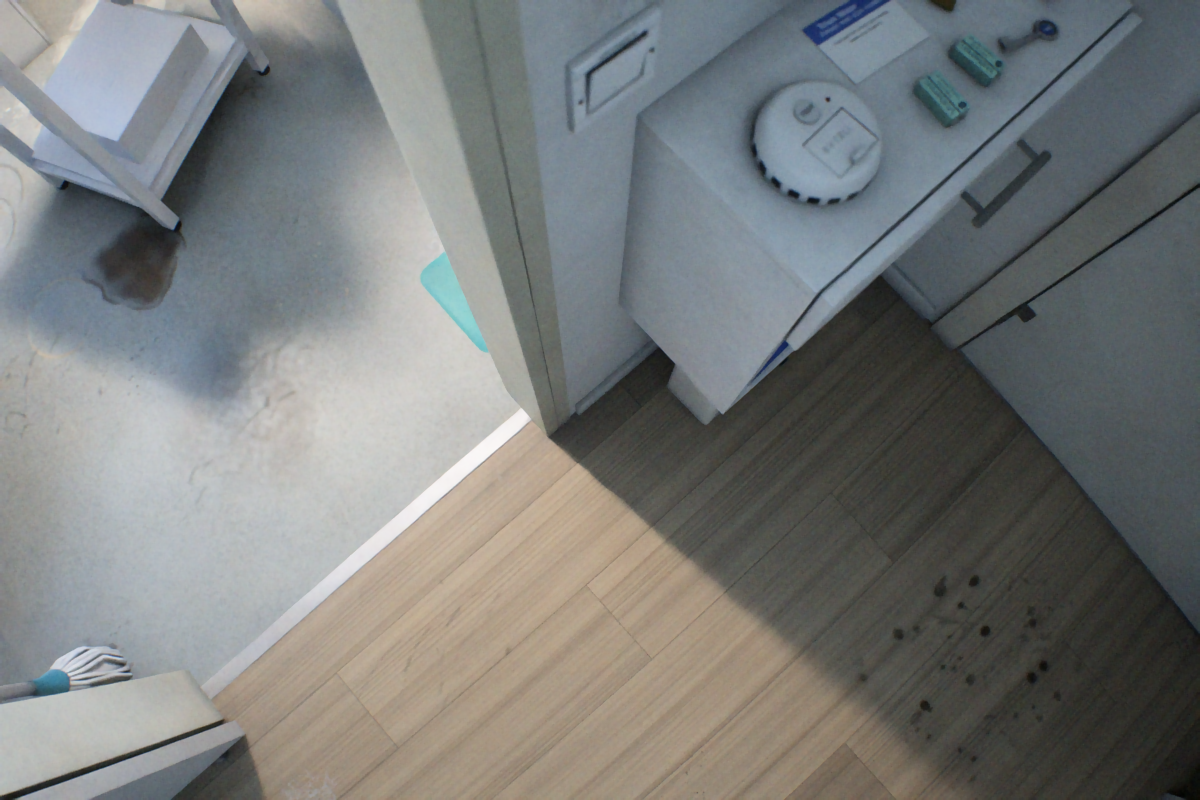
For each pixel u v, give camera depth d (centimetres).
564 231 77.6
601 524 155.5
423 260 165.2
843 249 64.9
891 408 159.6
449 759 147.5
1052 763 146.5
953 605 152.5
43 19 178.5
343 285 164.3
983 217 70.5
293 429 158.9
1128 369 120.8
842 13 69.0
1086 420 139.7
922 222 65.7
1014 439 158.5
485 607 152.7
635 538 155.0
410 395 160.1
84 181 154.7
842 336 162.3
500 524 155.5
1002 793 145.6
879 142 63.0
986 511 155.8
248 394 160.2
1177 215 92.5
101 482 156.9
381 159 169.5
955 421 159.1
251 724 148.4
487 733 148.4
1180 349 107.6
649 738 148.3
